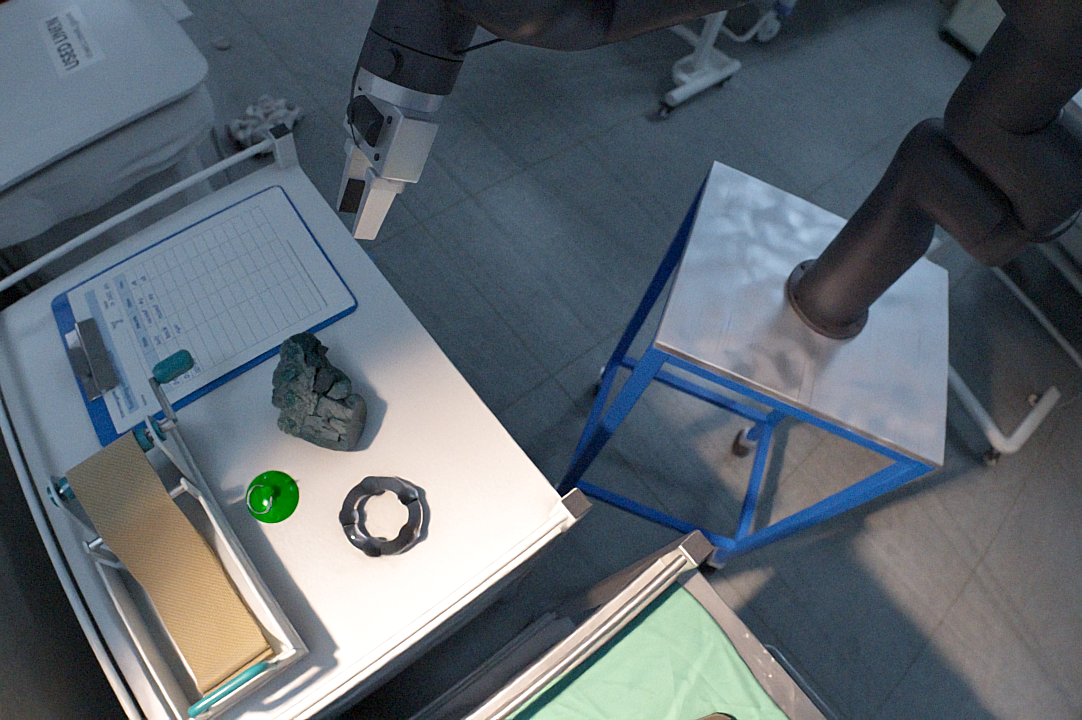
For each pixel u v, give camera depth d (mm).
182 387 626
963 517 1595
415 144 445
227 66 2045
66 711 479
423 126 438
